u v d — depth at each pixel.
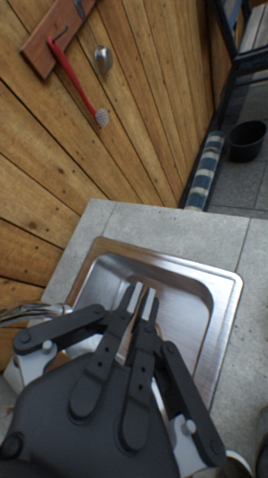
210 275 0.400
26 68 0.481
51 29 0.490
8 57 0.447
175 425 0.104
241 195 1.360
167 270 0.448
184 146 1.368
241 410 0.305
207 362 0.346
